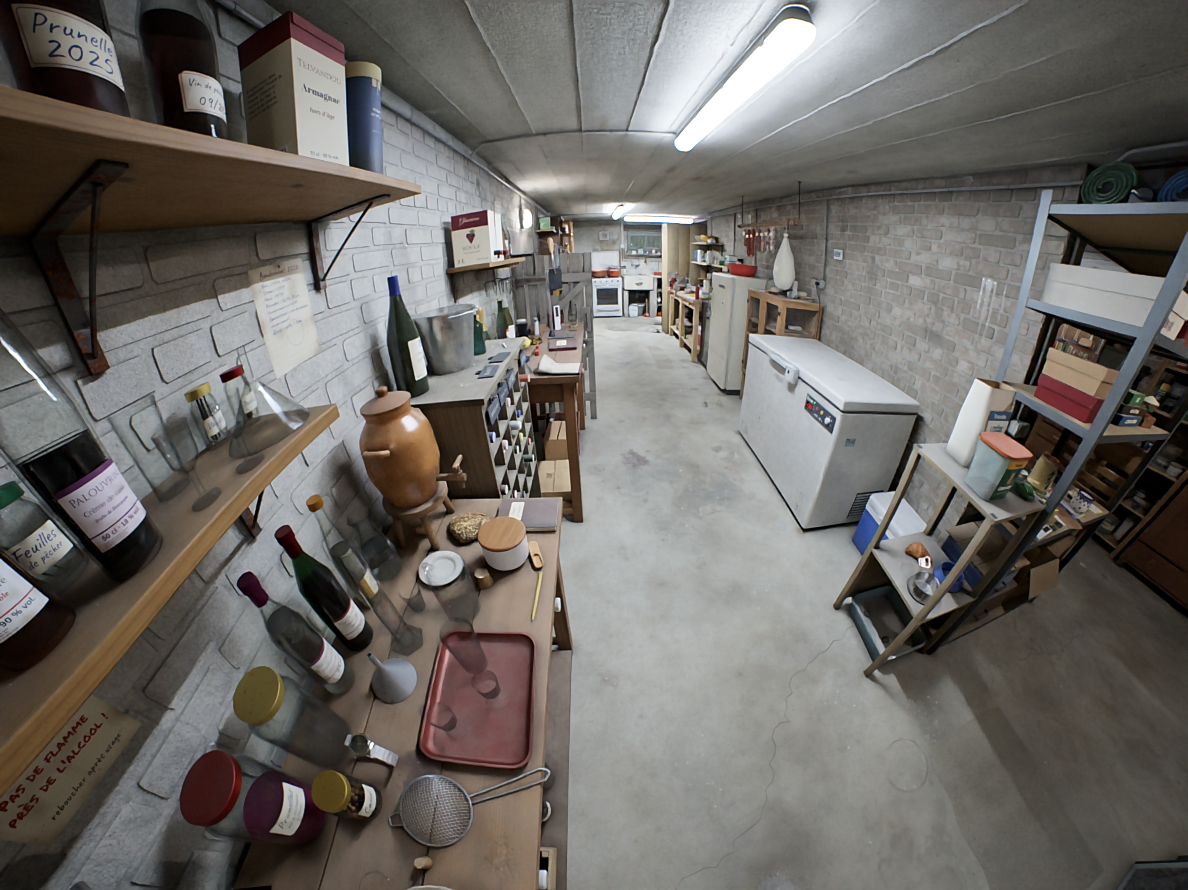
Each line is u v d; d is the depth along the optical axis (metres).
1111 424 0.482
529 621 0.694
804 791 0.764
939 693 0.892
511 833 0.332
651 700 1.197
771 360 2.226
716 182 2.486
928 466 1.494
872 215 1.585
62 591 0.105
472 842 0.312
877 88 0.533
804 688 1.128
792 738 0.956
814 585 1.580
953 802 0.522
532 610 0.712
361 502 0.838
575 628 1.515
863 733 0.882
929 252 1.224
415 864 0.255
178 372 0.298
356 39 0.383
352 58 0.443
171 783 0.167
